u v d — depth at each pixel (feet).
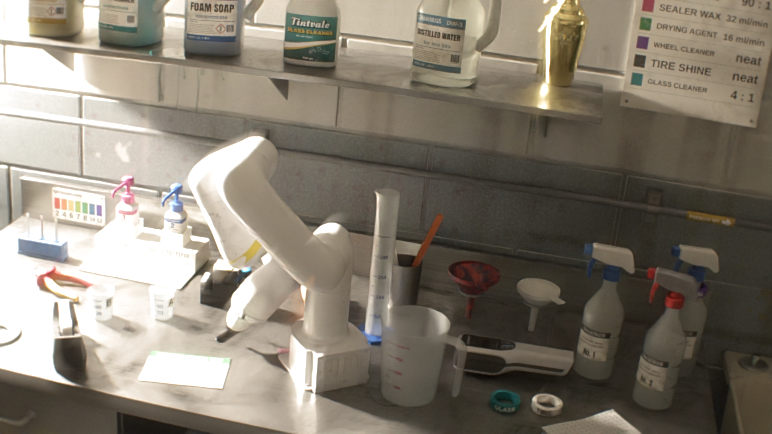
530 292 6.707
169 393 5.757
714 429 5.847
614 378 6.337
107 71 7.378
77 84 7.469
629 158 6.780
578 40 6.274
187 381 5.883
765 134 6.516
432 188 7.159
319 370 5.855
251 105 7.230
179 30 7.041
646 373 5.957
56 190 7.726
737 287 6.925
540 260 7.142
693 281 5.754
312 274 5.473
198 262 7.249
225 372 6.017
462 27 5.971
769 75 6.374
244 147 5.576
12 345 6.061
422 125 7.014
